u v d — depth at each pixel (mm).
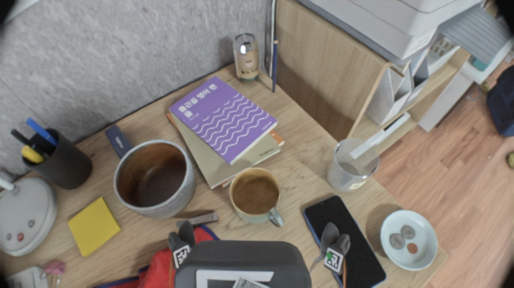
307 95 648
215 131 465
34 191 428
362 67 444
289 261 89
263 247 103
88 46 400
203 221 397
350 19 424
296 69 627
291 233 395
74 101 455
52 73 392
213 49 570
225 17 526
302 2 500
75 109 468
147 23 436
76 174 428
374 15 381
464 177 1190
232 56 620
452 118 1388
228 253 96
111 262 379
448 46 902
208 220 399
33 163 395
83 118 493
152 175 440
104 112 516
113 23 399
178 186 429
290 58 624
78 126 499
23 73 358
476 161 1233
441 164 1236
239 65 527
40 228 390
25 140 362
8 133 405
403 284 346
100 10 371
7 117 385
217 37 552
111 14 387
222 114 486
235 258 92
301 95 672
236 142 451
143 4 407
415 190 1171
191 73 584
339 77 510
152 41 468
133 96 533
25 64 351
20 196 423
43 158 386
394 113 801
